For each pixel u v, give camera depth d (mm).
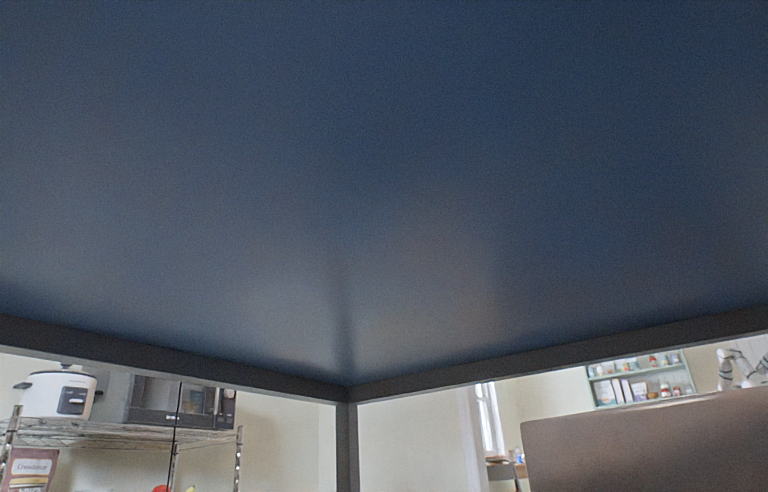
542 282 809
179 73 377
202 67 373
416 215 591
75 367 2077
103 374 1943
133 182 497
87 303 771
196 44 355
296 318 894
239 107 413
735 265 794
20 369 1909
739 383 4808
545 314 961
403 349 1127
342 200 551
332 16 341
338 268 712
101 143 443
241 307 828
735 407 1123
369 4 334
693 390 5580
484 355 1223
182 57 364
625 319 1023
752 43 385
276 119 429
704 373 5594
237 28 345
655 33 371
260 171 494
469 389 2790
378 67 384
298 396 1289
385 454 2881
